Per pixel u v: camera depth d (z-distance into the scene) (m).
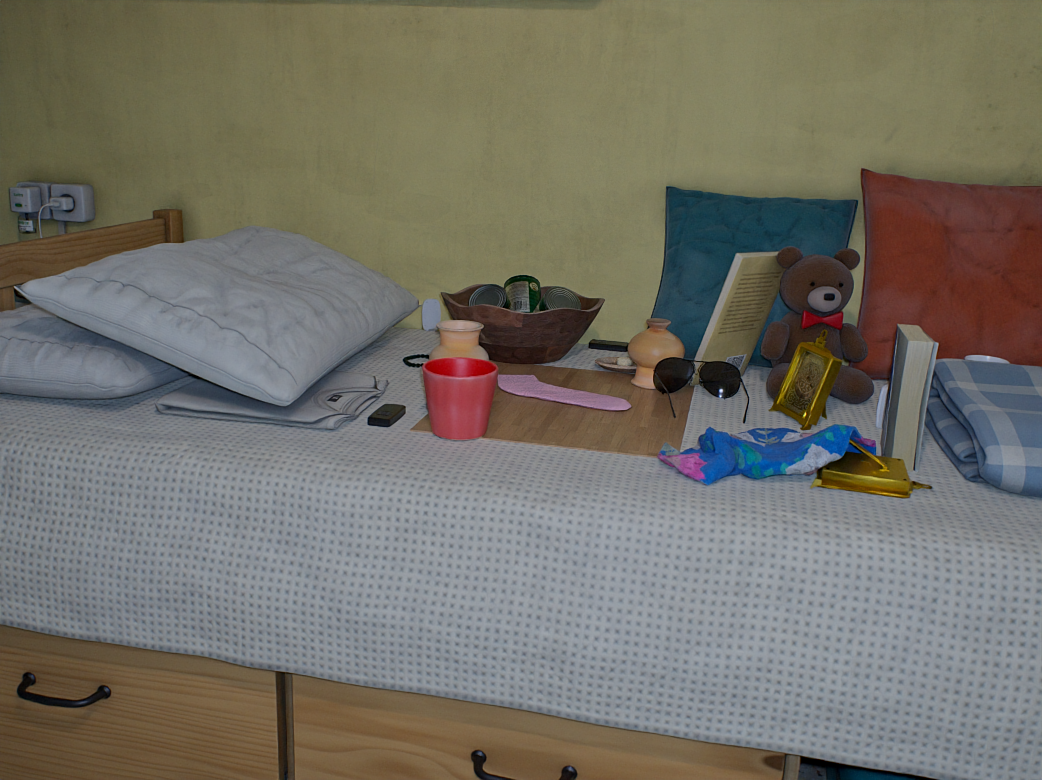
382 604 1.242
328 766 1.366
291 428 1.423
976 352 1.744
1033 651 1.100
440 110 2.058
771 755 1.217
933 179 1.889
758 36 1.892
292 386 1.380
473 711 1.293
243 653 1.300
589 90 1.984
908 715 1.124
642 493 1.234
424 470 1.283
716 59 1.918
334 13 2.054
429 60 2.037
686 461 1.290
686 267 1.877
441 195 2.103
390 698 1.316
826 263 1.624
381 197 2.132
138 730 1.422
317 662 1.281
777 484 1.284
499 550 1.224
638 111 1.974
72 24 2.184
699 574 1.172
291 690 1.371
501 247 2.103
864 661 1.130
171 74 2.164
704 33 1.911
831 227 1.859
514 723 1.284
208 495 1.299
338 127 2.114
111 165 2.250
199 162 2.202
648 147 1.987
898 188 1.830
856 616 1.139
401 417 1.492
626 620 1.184
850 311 1.983
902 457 1.348
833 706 1.142
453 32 2.012
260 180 2.182
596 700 1.206
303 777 1.380
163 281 1.450
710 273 1.860
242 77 2.131
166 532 1.307
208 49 2.132
